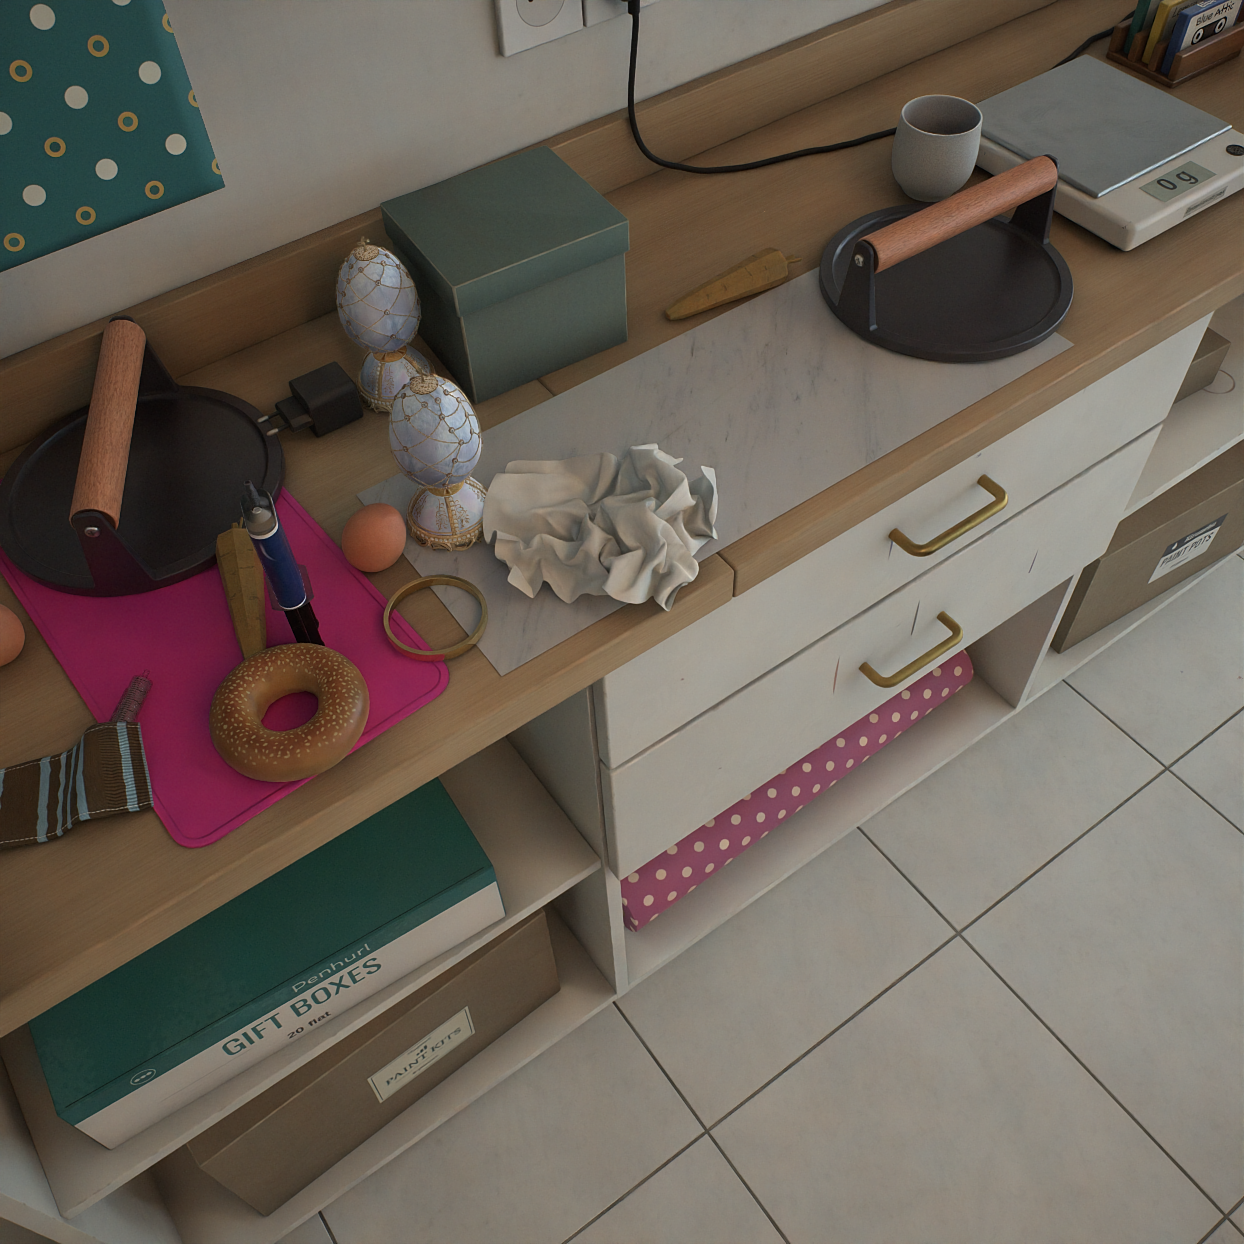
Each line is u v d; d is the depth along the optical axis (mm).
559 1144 1454
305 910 1026
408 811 1083
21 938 688
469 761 1242
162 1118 1023
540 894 1146
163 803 739
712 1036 1530
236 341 1007
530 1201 1415
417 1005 1216
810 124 1215
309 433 949
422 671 796
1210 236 1074
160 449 929
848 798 1618
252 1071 1049
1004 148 1113
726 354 991
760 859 1566
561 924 1518
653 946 1496
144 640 820
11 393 917
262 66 890
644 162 1150
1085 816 1708
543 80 1046
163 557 857
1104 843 1681
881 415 938
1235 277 1039
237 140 915
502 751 1248
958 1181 1413
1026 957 1581
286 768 721
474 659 803
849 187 1141
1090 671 1865
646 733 987
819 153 1180
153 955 1004
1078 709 1822
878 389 958
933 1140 1442
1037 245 1054
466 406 796
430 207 932
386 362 941
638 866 1171
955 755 1669
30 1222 945
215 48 860
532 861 1168
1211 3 1201
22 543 870
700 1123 1465
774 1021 1540
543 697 801
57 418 954
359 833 1070
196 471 912
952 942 1597
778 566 880
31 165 677
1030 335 975
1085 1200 1395
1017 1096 1471
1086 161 1085
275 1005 997
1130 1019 1525
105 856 720
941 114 1112
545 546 848
